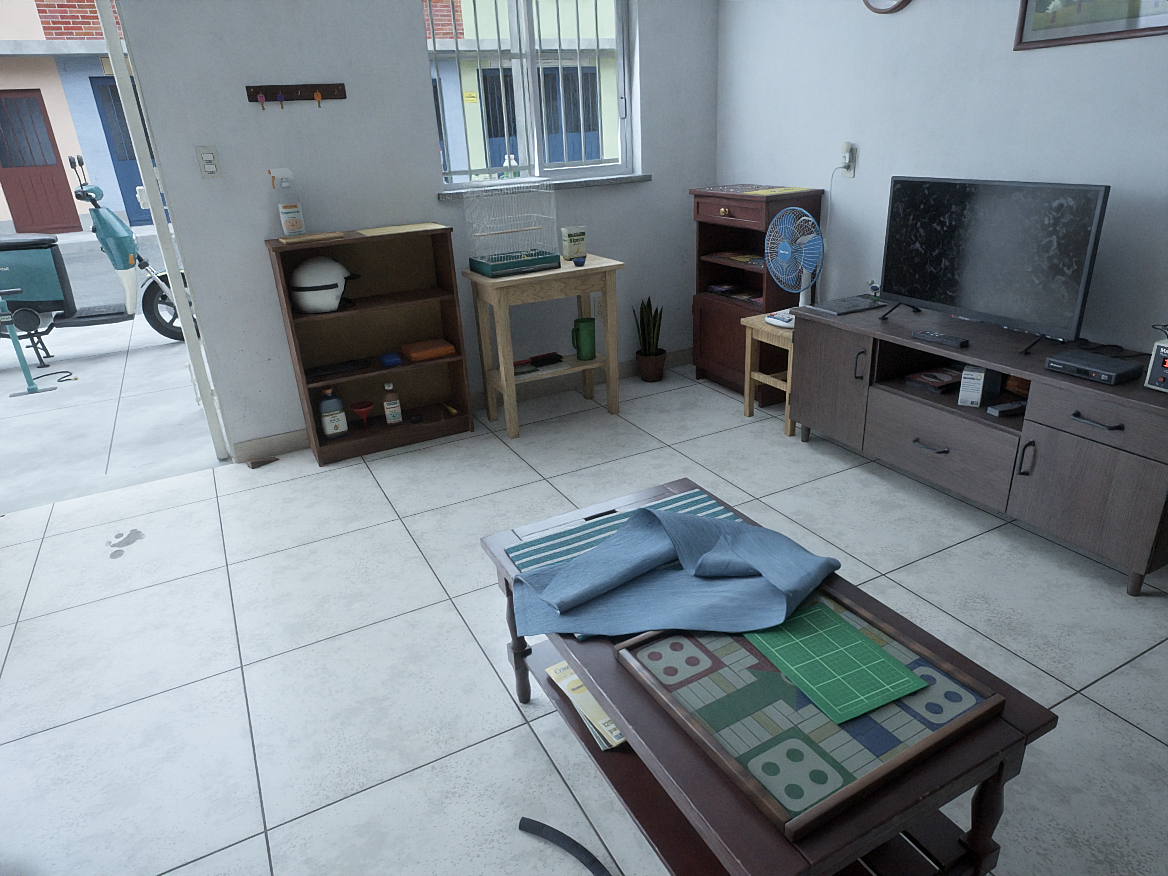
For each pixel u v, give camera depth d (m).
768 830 0.941
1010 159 2.485
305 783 1.598
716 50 3.626
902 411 2.548
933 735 1.040
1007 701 1.122
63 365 4.779
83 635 2.122
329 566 2.395
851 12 2.908
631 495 1.795
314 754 1.671
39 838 1.503
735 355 3.547
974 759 1.027
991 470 2.294
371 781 1.594
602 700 1.190
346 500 2.820
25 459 3.354
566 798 1.529
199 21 2.650
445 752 1.657
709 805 0.979
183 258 2.862
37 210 11.995
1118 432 1.938
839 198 3.166
